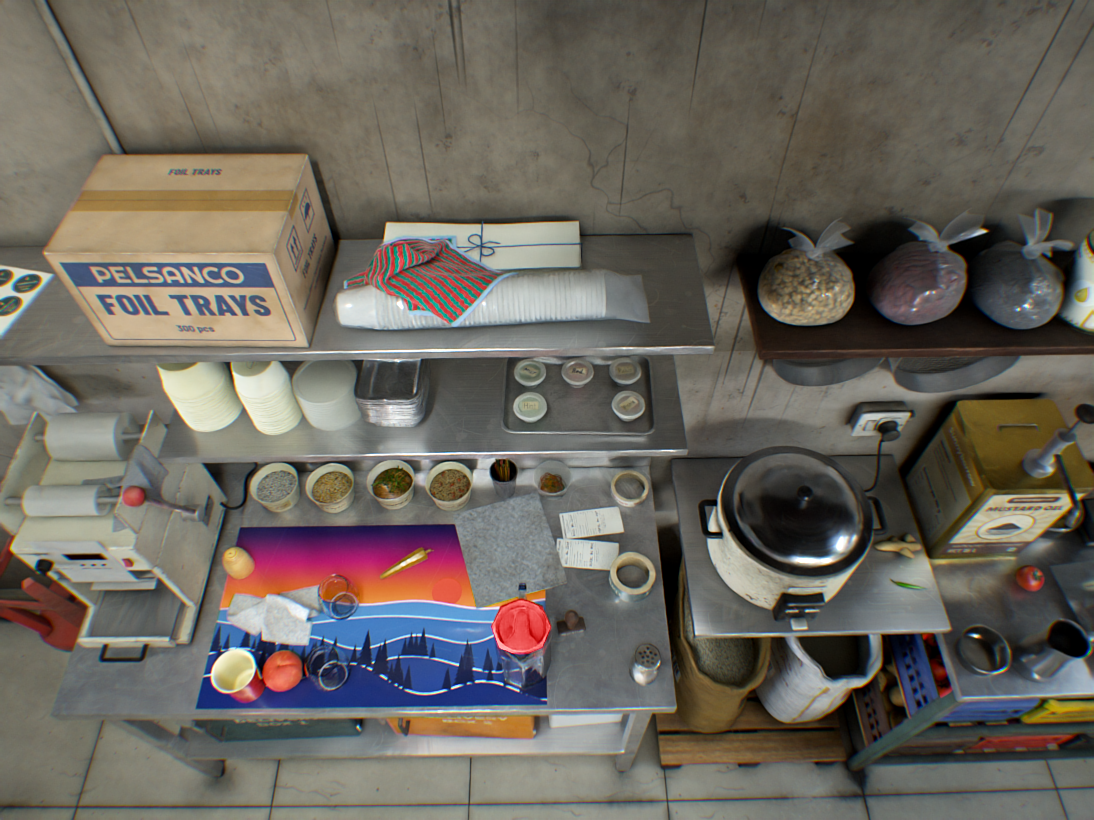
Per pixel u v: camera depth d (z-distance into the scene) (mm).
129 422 1548
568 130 1186
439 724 1987
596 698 1619
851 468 1934
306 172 1170
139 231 1070
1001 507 1657
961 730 1964
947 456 1769
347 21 1042
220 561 1815
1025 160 1239
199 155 1176
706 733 2296
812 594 1592
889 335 1273
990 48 1083
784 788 2283
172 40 1057
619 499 1885
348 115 1158
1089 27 1058
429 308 1145
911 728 1903
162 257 1048
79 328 1230
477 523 1865
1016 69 1109
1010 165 1246
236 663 1607
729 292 1479
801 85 1128
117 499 1442
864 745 2354
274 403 1398
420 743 2090
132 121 1158
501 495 1903
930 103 1154
